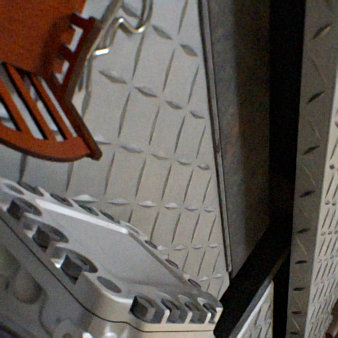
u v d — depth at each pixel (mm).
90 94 331
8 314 253
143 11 346
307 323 860
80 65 253
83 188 362
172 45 388
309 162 592
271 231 796
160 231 481
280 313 1034
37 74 253
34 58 246
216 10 418
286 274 915
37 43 243
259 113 570
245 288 741
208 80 449
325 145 556
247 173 605
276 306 1026
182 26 390
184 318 272
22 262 236
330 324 1112
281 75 616
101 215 344
